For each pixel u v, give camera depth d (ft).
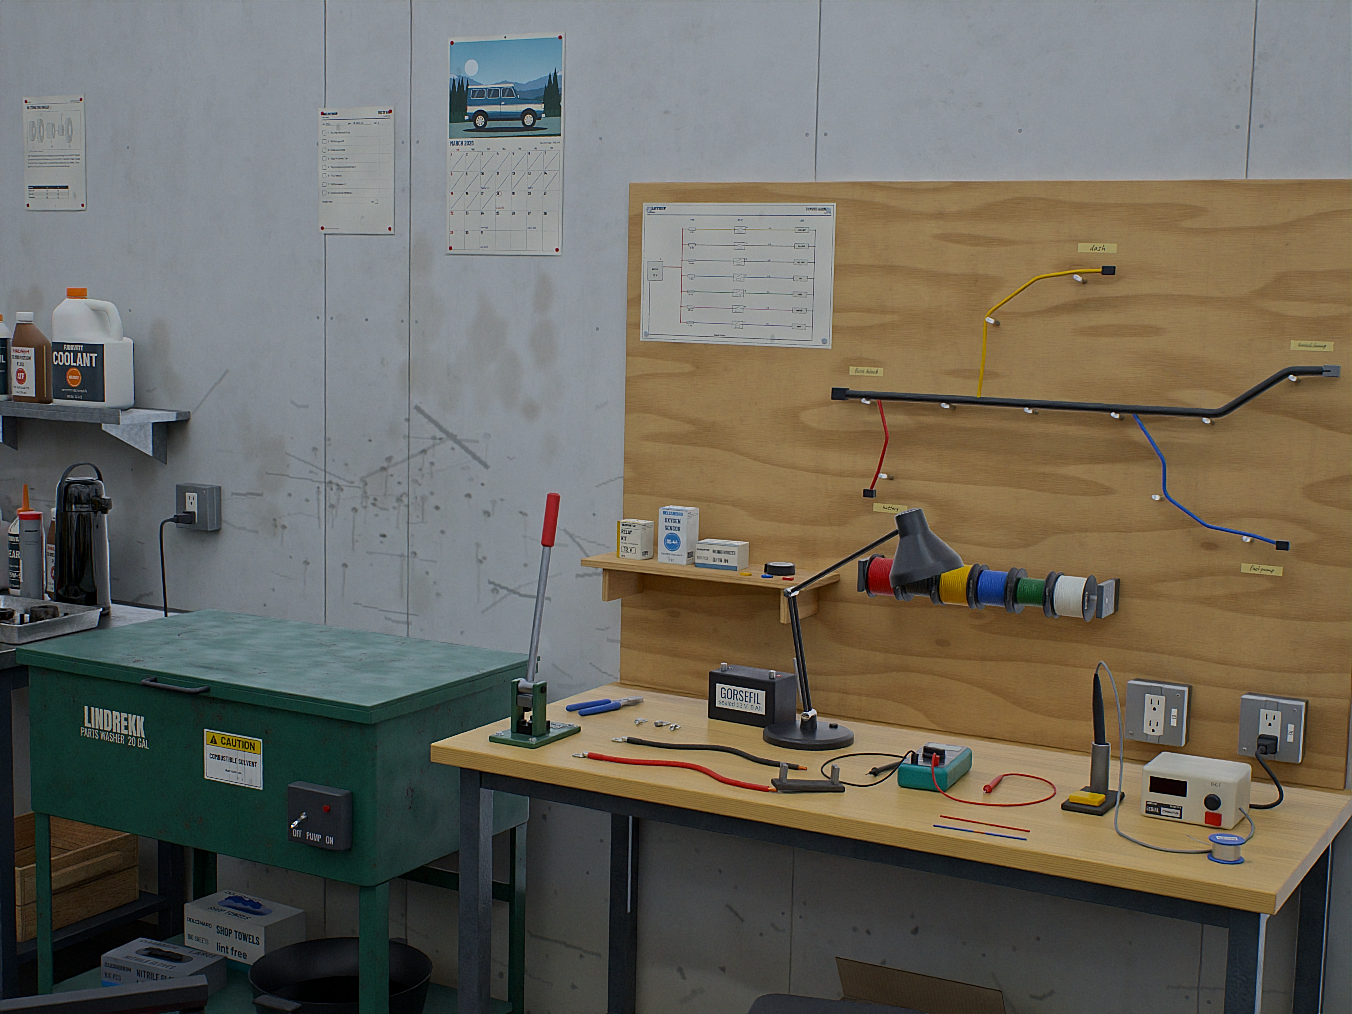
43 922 13.108
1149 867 9.108
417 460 13.681
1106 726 11.231
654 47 12.384
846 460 11.913
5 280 15.638
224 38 14.210
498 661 12.698
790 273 11.981
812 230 11.877
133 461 15.103
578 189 12.779
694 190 12.270
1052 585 10.937
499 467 13.324
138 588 15.211
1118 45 10.869
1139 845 9.462
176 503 14.710
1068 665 11.313
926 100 11.482
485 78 13.063
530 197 12.971
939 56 11.414
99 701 12.538
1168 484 10.908
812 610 12.036
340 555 14.126
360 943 11.677
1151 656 11.055
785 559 12.196
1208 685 10.903
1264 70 10.480
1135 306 10.905
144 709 12.336
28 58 15.260
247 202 14.251
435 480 13.617
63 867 14.237
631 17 12.448
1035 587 11.041
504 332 13.193
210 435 14.664
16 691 16.049
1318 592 10.546
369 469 13.910
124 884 14.804
